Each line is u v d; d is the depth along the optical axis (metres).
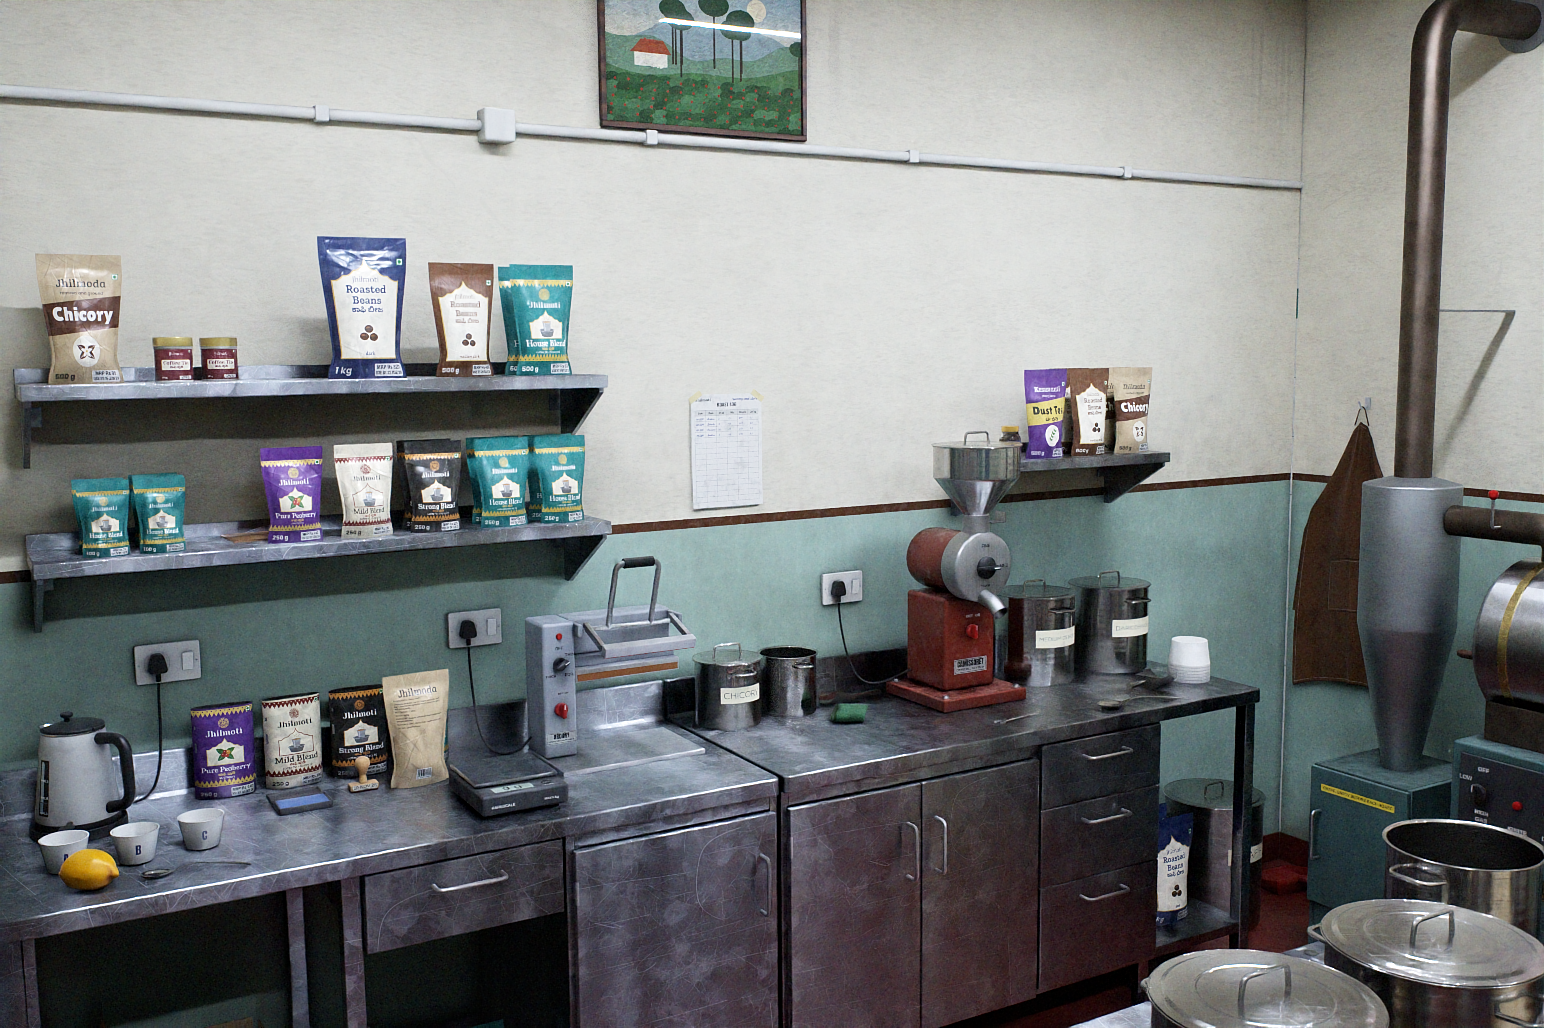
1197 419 4.584
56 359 2.720
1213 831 4.332
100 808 2.809
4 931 2.393
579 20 3.403
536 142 3.379
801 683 3.660
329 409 3.195
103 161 2.917
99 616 2.996
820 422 3.858
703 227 3.623
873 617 4.010
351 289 2.979
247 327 3.090
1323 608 4.737
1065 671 4.001
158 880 2.576
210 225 3.032
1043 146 4.156
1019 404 4.204
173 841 2.781
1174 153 4.421
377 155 3.194
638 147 3.512
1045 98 4.143
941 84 3.952
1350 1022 1.547
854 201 3.845
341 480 3.010
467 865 2.803
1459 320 4.262
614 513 3.574
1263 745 4.897
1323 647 4.745
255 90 3.052
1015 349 4.176
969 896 3.467
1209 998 1.606
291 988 3.227
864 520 3.962
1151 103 4.353
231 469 3.101
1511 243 4.105
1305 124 4.692
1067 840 3.614
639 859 2.994
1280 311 4.732
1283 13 4.604
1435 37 3.777
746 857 3.129
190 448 3.055
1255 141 4.596
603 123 3.435
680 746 3.368
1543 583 3.522
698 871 3.070
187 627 3.086
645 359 3.577
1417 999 1.665
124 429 2.985
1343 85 4.557
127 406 2.984
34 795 2.940
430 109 3.244
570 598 3.536
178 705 3.092
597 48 3.433
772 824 3.156
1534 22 3.965
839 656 3.932
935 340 4.026
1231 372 4.642
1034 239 4.173
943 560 3.727
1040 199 4.170
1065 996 3.954
